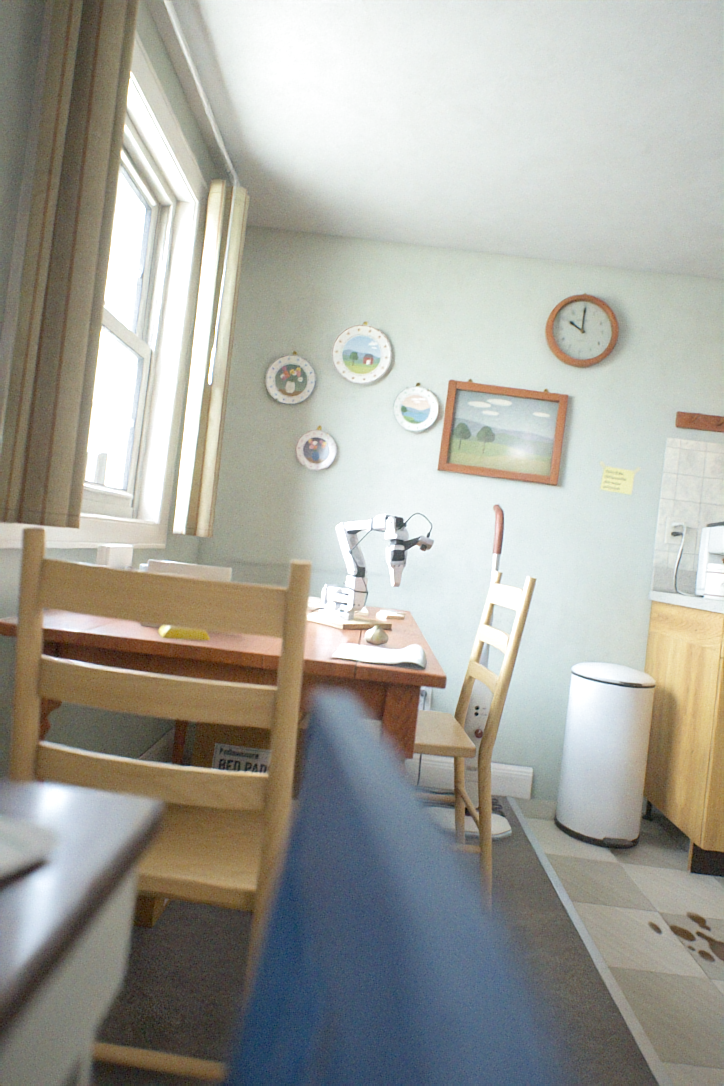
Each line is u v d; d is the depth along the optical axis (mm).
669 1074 1315
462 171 2269
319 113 2053
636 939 1793
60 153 1182
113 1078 1150
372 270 2847
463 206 2494
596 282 2840
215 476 2281
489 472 2799
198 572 1344
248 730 2447
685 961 1717
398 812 183
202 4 1680
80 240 1213
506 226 2604
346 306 2844
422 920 131
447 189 2392
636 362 2831
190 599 871
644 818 2702
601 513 2817
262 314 2845
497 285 2842
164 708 892
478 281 2843
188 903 1710
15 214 1243
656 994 1565
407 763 2784
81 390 1229
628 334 2834
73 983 364
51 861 384
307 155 2284
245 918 1674
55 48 1195
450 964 118
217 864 1023
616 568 2811
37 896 348
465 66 1784
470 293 2842
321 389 2836
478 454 2819
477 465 2818
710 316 2833
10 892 348
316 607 2003
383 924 158
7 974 287
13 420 1166
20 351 1173
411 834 170
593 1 1534
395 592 2814
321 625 1657
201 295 2244
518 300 2840
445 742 1845
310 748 304
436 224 2654
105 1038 1236
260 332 2843
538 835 2412
